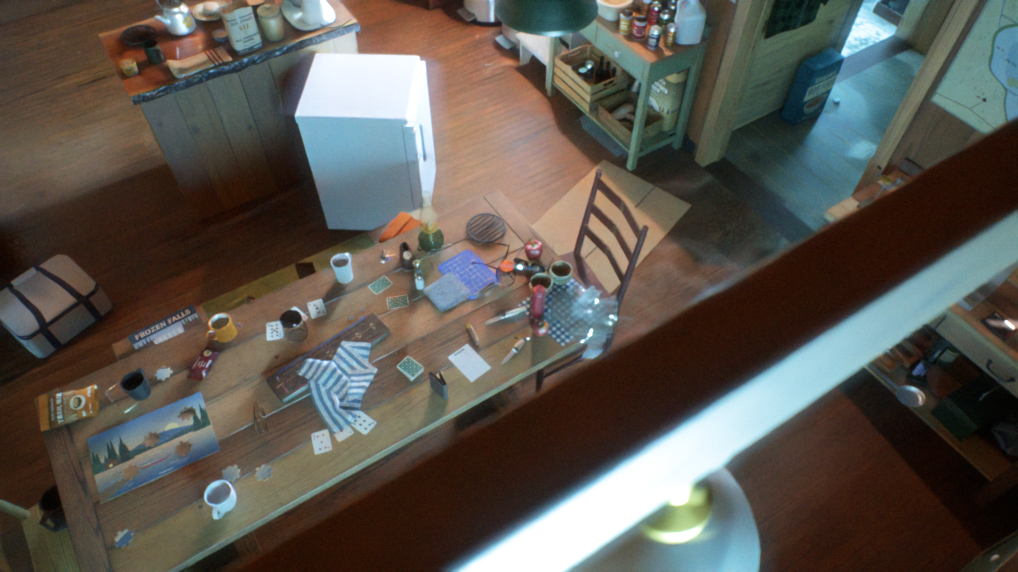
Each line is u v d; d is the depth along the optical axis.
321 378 2.732
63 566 2.641
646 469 0.576
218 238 4.236
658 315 3.914
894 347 3.521
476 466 0.527
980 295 2.951
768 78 4.652
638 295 3.997
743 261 4.153
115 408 2.699
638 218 4.346
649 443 0.540
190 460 2.568
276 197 4.446
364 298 3.022
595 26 4.253
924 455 3.422
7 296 3.611
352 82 3.776
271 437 2.630
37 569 2.634
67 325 3.722
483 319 2.960
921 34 5.334
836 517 3.235
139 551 2.376
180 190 4.478
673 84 4.351
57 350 3.752
